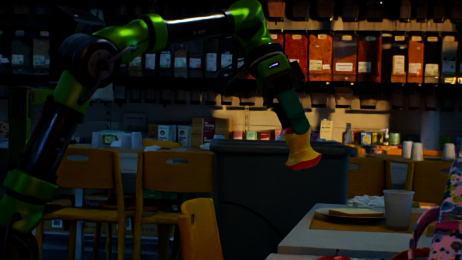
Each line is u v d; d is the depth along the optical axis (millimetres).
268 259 1682
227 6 6092
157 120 6642
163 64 6191
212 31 1527
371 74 5964
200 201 2403
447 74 5870
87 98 1380
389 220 2111
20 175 1361
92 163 4530
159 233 5096
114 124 6698
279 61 1518
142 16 1462
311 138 6231
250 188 3224
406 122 6337
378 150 5953
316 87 6040
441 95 6291
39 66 6348
